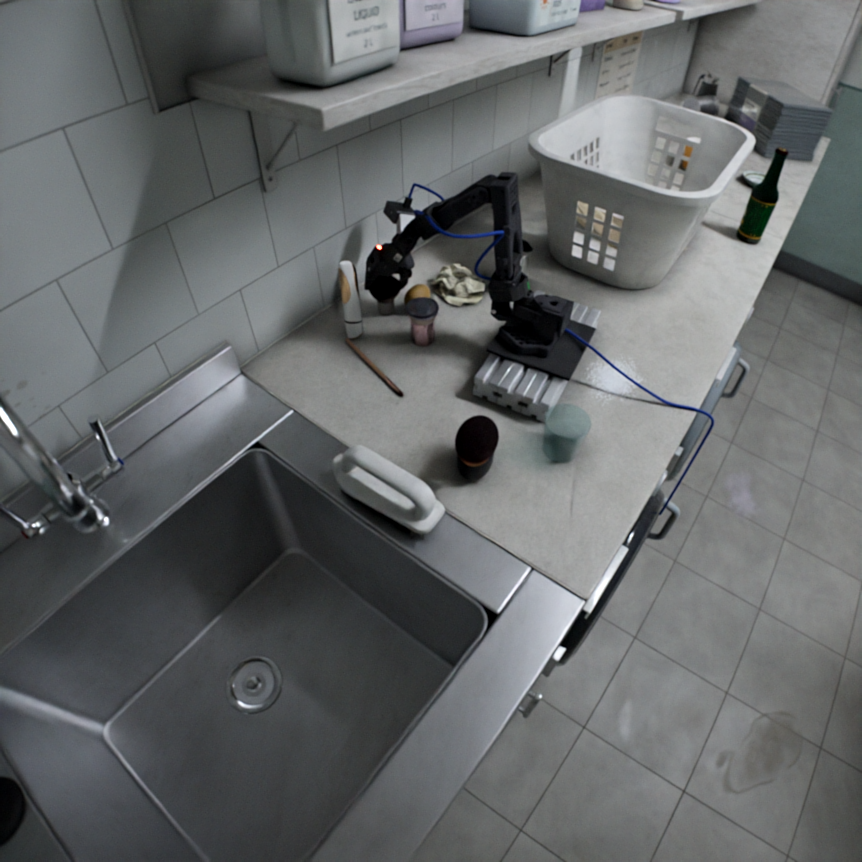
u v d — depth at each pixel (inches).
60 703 24.27
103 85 19.10
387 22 20.18
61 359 23.22
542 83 46.62
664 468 29.39
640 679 54.61
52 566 23.61
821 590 61.56
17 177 18.13
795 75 70.21
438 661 31.87
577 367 34.62
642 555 64.93
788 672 54.73
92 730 26.43
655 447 30.37
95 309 23.63
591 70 53.01
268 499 32.31
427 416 31.33
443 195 42.94
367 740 28.51
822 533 67.22
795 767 47.84
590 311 36.18
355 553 29.84
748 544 66.10
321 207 32.87
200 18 21.05
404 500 25.81
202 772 26.57
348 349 34.97
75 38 17.37
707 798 46.26
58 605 22.44
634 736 50.55
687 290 41.22
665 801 46.21
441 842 43.70
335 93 19.47
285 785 26.53
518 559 25.46
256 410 31.13
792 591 61.55
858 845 42.56
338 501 27.28
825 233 101.33
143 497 26.69
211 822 24.89
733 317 39.17
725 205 52.35
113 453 24.99
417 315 33.32
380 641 32.56
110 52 18.66
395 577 28.17
